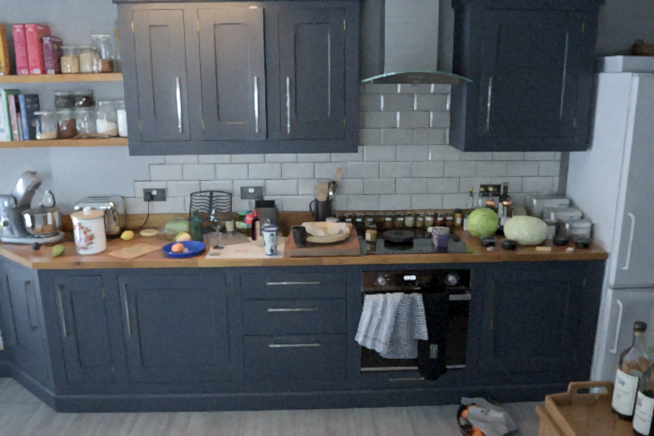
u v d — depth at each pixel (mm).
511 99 3079
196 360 3092
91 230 2967
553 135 3128
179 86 2988
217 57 2956
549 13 2963
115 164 3411
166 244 3079
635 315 3023
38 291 2965
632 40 3338
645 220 2888
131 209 3474
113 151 3391
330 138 3083
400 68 3093
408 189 3508
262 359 3095
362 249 3059
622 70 2914
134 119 3022
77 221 2949
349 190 3496
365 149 3436
